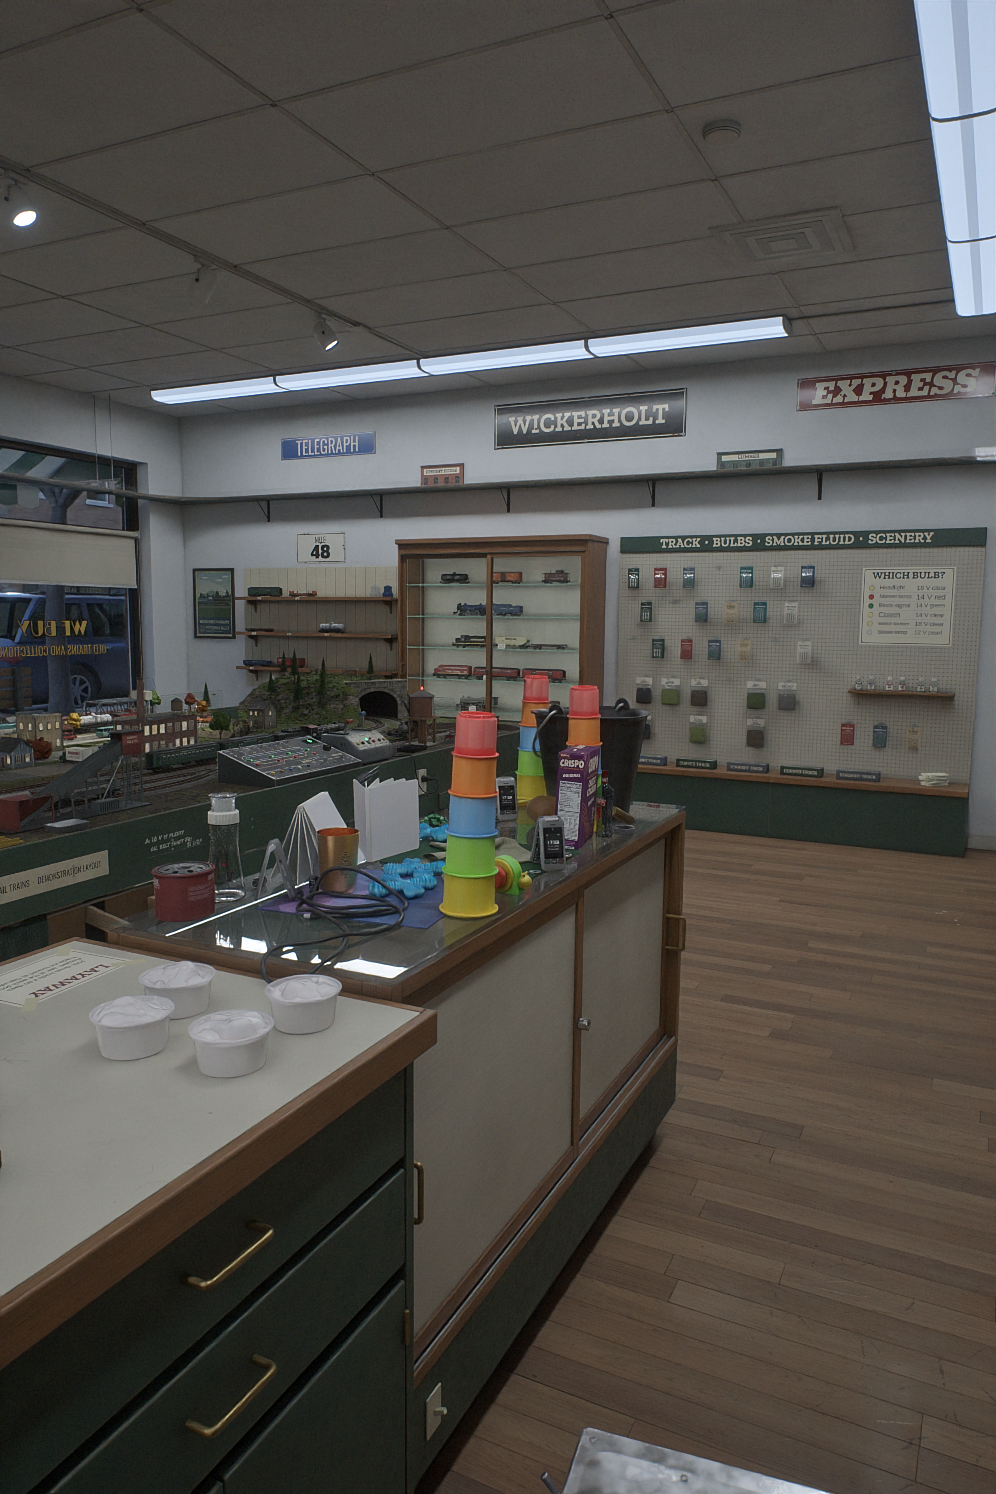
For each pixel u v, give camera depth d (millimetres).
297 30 3036
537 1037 1950
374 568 8300
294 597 8490
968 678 6421
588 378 7340
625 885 2444
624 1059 2524
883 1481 1722
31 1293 803
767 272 5111
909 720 6602
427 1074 1562
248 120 3592
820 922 4901
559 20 2972
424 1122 1563
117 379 7595
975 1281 2246
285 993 1310
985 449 6269
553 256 4915
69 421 7987
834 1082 3206
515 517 7711
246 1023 1192
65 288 5474
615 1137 2386
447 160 3892
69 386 7846
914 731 6550
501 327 6129
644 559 7269
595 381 7320
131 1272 928
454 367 6813
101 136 3724
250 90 3378
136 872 3200
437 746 5122
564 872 2069
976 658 6389
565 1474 1729
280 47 3128
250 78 3311
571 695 2386
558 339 6381
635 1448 766
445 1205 1645
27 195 4012
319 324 5785
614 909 2381
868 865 6055
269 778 3837
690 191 4152
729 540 6976
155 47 3135
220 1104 1113
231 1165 1012
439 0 2881
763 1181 2637
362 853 2029
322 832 1853
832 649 6766
